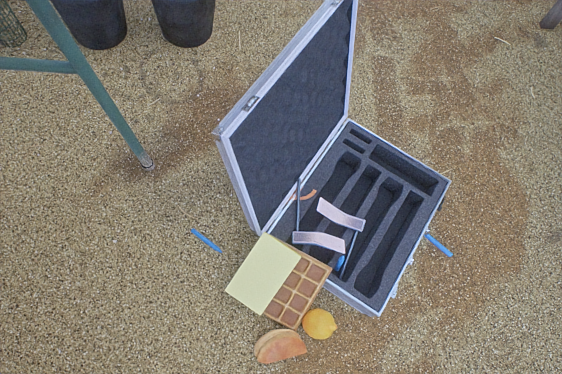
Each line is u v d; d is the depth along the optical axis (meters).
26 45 0.860
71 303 0.686
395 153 0.790
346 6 0.574
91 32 0.814
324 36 0.559
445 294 0.758
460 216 0.819
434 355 0.716
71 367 0.652
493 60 0.977
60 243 0.720
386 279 0.698
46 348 0.658
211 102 0.855
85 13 0.760
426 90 0.924
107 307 0.690
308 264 0.676
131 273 0.714
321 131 0.744
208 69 0.884
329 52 0.602
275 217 0.713
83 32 0.815
